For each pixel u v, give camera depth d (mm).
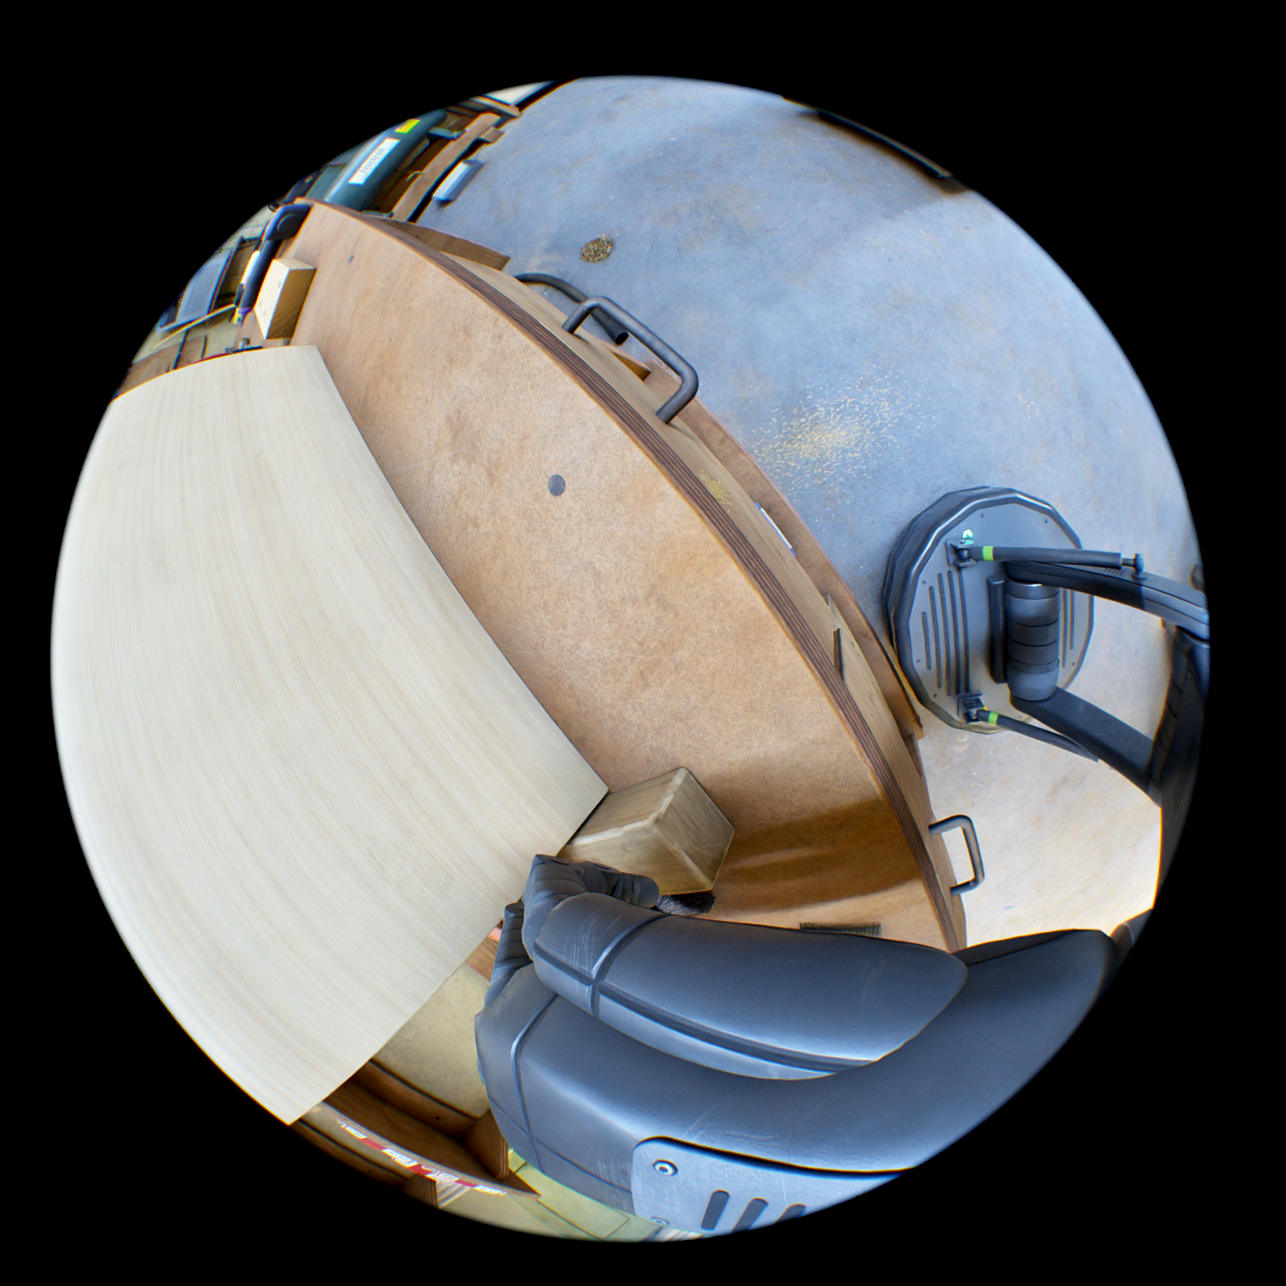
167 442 68
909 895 134
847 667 218
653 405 224
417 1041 373
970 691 573
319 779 105
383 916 97
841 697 138
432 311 124
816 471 774
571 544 146
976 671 554
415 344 137
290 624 119
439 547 186
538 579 162
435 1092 309
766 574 142
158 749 56
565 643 169
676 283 680
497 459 145
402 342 140
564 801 175
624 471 124
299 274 127
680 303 709
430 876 117
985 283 273
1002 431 479
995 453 516
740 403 783
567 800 177
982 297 310
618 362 248
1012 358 360
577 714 185
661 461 126
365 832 109
